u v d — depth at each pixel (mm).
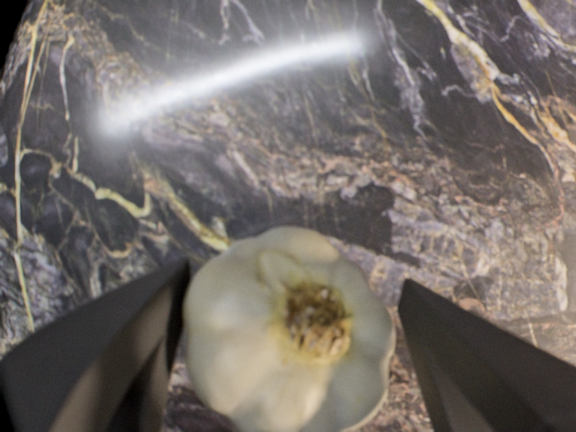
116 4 56
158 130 71
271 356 62
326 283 79
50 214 53
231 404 57
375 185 105
